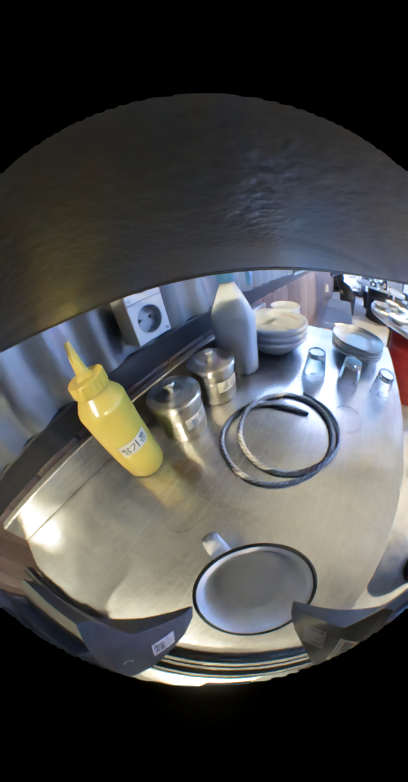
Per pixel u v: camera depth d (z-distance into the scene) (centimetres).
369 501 13.5
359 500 14.3
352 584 5.9
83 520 19.0
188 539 16.8
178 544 16.4
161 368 34.4
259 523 16.9
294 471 20.1
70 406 22.3
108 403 17.1
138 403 30.1
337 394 28.4
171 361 35.8
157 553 15.5
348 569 8.0
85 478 24.4
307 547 12.7
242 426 28.0
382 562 26.9
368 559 7.5
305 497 17.7
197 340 39.6
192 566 13.9
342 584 6.7
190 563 14.2
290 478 20.3
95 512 20.2
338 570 8.6
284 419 27.6
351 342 34.5
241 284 48.4
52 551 13.3
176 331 34.4
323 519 14.7
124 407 18.8
